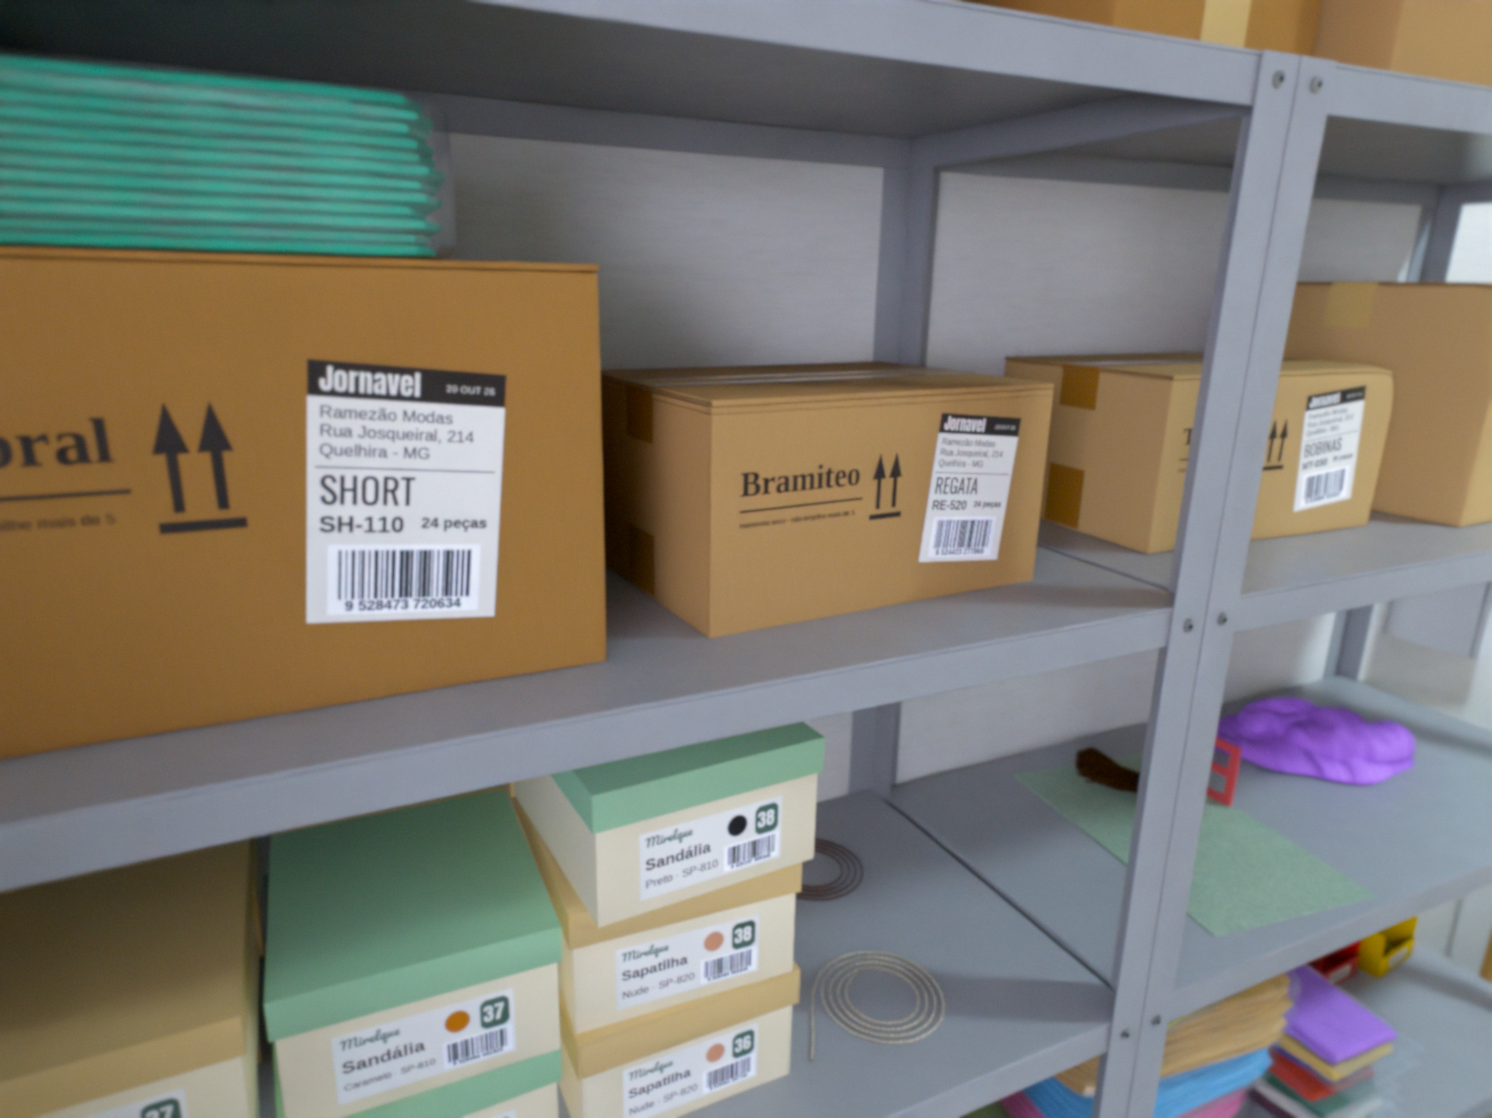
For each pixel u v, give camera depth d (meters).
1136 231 1.156
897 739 1.197
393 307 0.493
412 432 0.512
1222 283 0.693
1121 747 1.317
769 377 0.749
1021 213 1.076
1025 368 0.983
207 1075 0.554
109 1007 0.556
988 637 0.654
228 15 0.564
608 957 0.663
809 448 0.643
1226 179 1.190
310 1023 0.574
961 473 0.715
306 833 0.728
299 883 0.669
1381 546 0.905
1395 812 1.169
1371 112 0.676
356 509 0.510
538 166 0.838
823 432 0.646
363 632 0.529
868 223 0.994
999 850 1.072
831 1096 0.746
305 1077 0.586
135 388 0.453
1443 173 1.240
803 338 0.996
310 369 0.483
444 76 0.719
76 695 0.476
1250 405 0.697
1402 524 0.991
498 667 0.569
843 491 0.666
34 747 0.474
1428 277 1.407
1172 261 1.194
